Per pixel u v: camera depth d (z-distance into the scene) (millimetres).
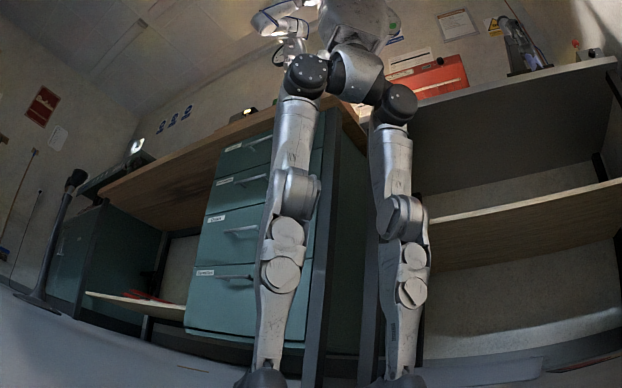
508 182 1260
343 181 1118
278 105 719
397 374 490
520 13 1568
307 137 669
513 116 940
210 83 3405
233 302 955
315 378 703
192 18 2871
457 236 913
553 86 784
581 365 546
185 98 3637
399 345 513
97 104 3777
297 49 1147
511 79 829
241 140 1325
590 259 899
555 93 805
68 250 2310
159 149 3388
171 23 2920
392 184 697
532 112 903
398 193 693
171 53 3284
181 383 458
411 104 758
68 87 3398
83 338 695
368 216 955
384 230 623
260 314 483
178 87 3765
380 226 644
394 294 555
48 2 2466
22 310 711
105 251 2060
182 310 1165
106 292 1988
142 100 3998
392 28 1005
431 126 1058
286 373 1334
